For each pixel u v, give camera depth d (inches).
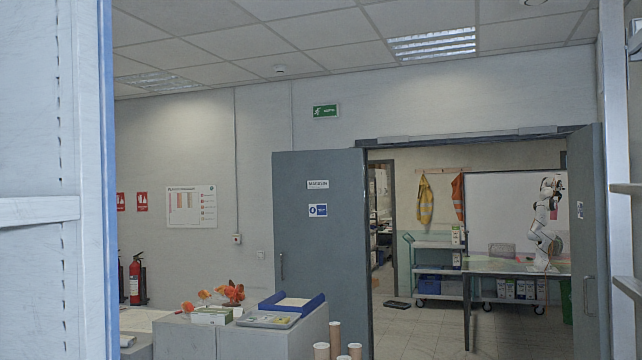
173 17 97.61
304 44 118.88
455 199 247.66
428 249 257.50
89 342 20.90
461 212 247.03
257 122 162.13
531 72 131.13
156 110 177.58
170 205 175.15
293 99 157.24
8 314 22.48
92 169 21.38
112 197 22.19
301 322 90.02
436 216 255.98
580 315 116.25
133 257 174.68
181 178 173.52
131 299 173.07
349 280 145.90
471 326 206.12
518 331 197.37
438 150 255.56
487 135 133.67
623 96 45.14
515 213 216.90
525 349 176.20
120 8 91.97
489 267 180.69
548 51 129.59
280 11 96.11
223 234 167.08
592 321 103.61
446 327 205.77
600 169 97.33
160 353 93.33
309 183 148.77
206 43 115.70
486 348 178.49
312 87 154.77
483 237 221.93
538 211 173.14
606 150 45.69
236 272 165.19
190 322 92.30
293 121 157.25
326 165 147.62
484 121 135.59
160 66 135.93
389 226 393.47
